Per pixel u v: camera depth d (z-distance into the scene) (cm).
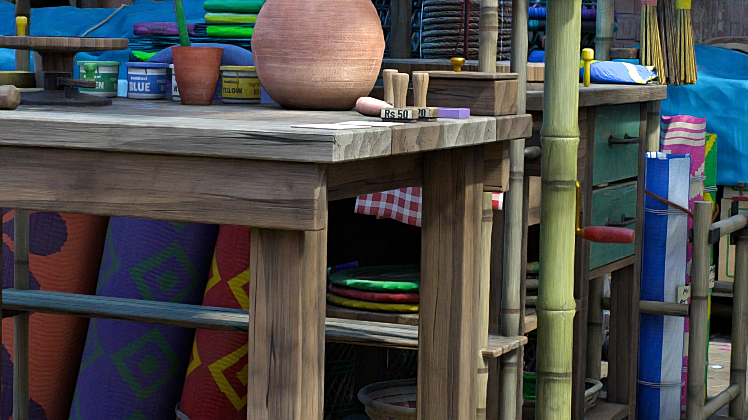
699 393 379.5
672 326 387.2
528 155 298.4
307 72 254.0
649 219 387.1
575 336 341.0
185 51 264.3
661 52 391.1
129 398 345.6
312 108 258.3
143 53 455.0
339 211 344.5
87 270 353.1
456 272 260.8
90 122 217.1
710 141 405.6
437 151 260.5
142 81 282.3
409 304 318.3
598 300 386.9
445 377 262.7
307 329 213.8
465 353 262.7
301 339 212.5
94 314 302.7
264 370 214.4
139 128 214.3
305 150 205.7
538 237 348.3
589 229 319.2
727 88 533.7
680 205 385.1
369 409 329.4
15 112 231.5
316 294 215.4
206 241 343.8
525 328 311.7
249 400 215.6
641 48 383.1
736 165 534.3
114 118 222.9
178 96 279.2
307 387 214.7
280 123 221.0
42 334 351.7
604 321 506.3
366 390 338.5
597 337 387.6
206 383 341.6
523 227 307.5
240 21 444.6
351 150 208.3
